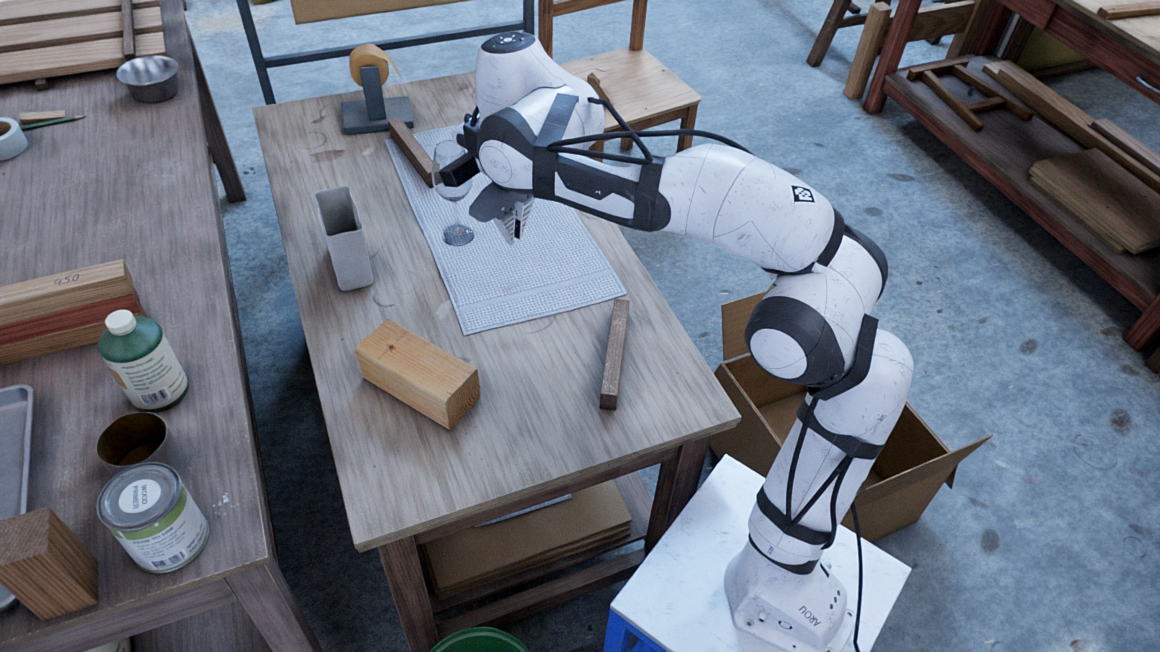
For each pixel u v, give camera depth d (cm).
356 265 157.6
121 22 214.9
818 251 86.5
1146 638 198.3
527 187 94.8
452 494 131.5
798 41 397.2
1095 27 250.1
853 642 130.4
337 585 197.1
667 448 143.4
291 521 208.1
